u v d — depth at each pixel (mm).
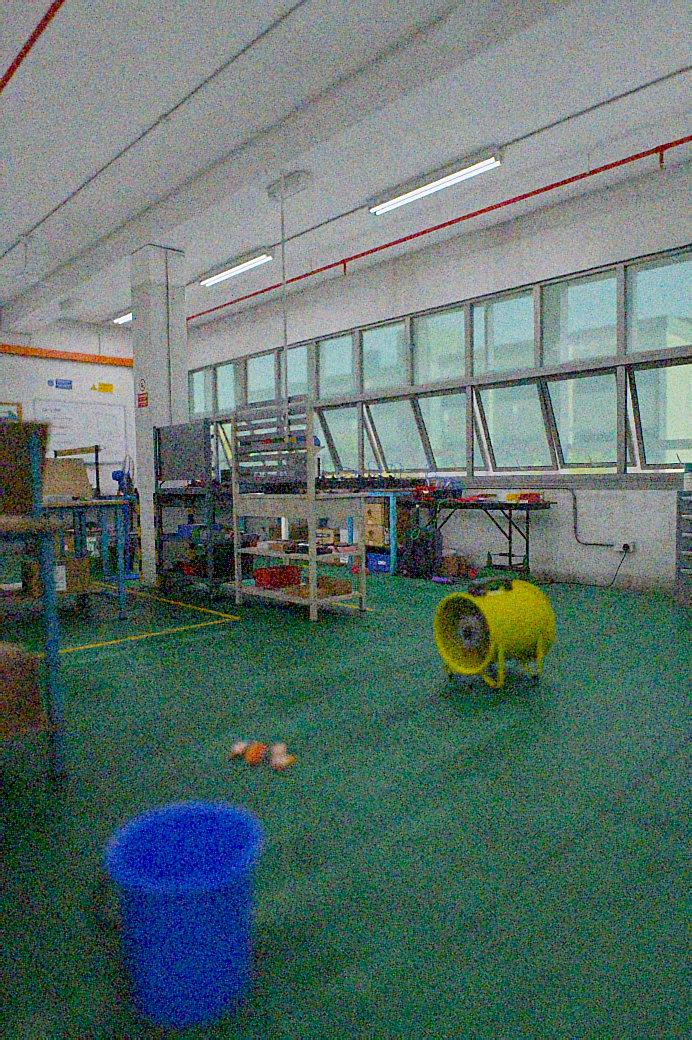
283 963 1203
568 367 5426
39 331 8601
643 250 4894
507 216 5628
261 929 1298
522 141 4305
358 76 3565
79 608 4740
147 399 5511
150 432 5509
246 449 4607
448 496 6011
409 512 6457
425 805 1792
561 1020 1056
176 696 2751
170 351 5524
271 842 1619
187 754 2158
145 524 5667
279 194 4370
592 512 5316
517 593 2922
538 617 2864
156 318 5444
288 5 3038
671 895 1371
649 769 1976
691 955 1192
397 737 2274
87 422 9091
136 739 2290
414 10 3086
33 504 1950
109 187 4920
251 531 8766
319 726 2390
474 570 5813
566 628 3853
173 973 1050
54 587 1959
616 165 4379
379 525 6207
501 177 4882
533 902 1365
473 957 1208
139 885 1025
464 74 3161
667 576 4912
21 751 2193
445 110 3480
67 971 1184
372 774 1990
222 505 4837
